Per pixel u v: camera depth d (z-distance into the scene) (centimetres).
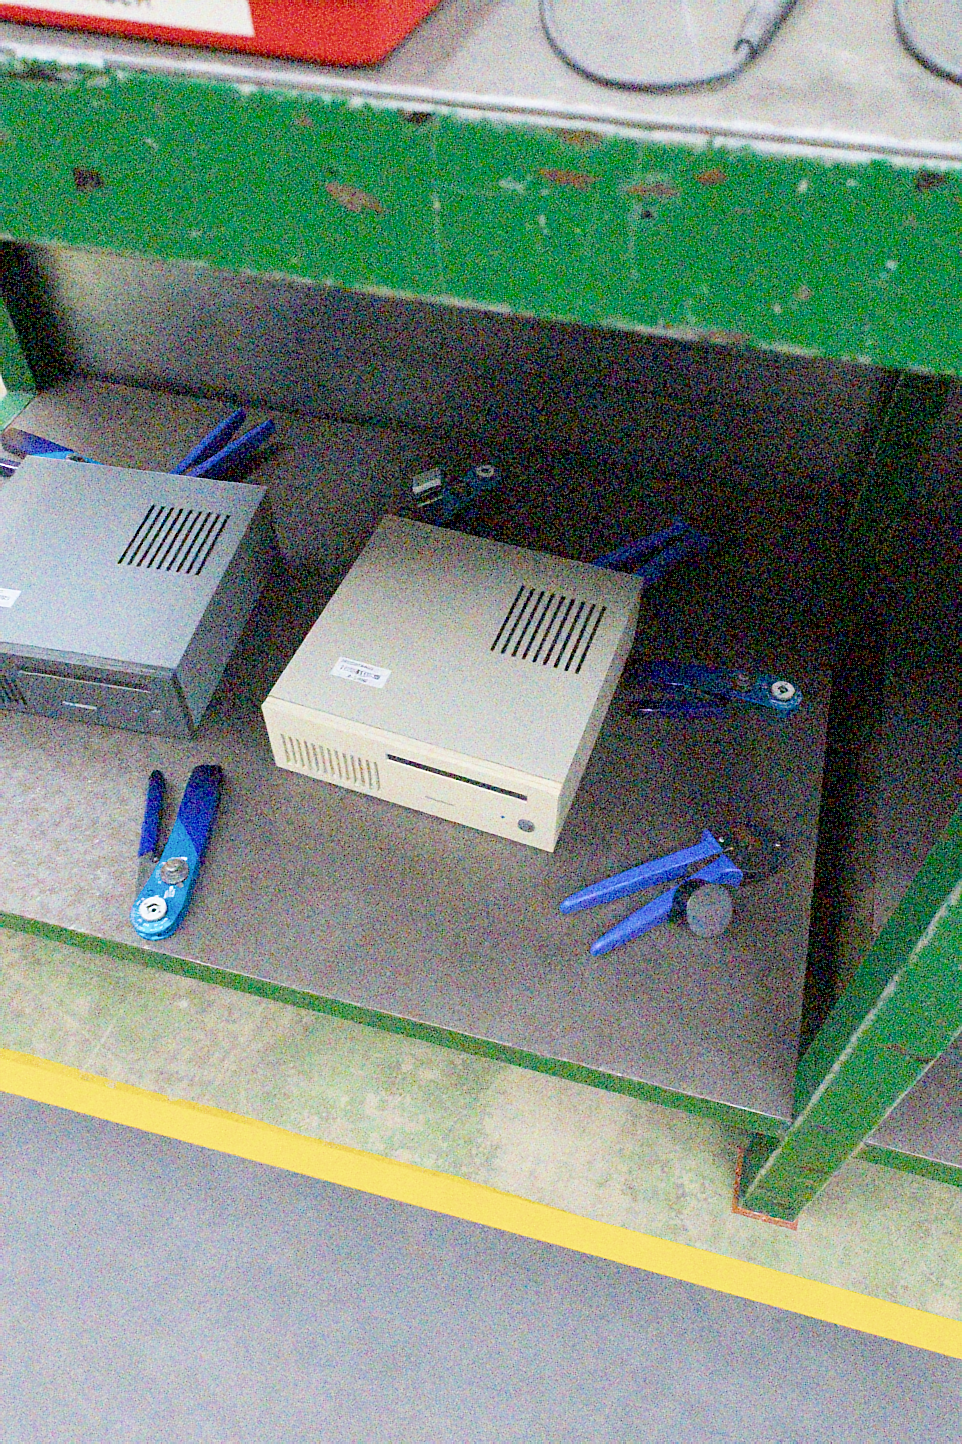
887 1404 85.5
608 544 118.3
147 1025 106.7
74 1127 99.4
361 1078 103.2
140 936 88.3
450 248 33.3
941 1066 81.1
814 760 99.4
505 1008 84.2
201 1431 84.6
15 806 96.6
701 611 111.7
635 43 32.1
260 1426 84.8
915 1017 61.4
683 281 32.1
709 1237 94.2
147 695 96.6
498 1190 96.7
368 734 89.9
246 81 31.2
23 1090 101.8
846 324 31.8
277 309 124.2
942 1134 78.0
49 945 112.3
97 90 32.6
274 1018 107.1
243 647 108.8
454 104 30.1
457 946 87.6
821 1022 106.6
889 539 118.5
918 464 110.5
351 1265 92.0
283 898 90.5
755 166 29.1
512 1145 99.2
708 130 28.8
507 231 32.4
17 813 96.1
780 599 112.8
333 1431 84.5
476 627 97.7
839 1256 93.2
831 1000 108.1
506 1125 100.4
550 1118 100.8
